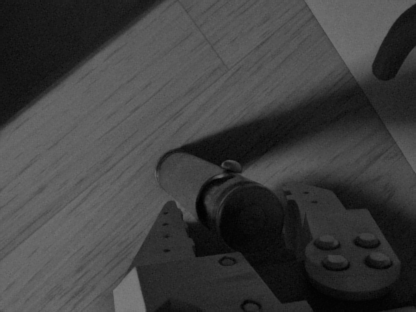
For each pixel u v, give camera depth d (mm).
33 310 265
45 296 266
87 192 265
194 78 272
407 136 306
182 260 156
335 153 297
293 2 281
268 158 287
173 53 268
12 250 259
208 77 274
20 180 257
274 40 281
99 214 268
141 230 274
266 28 279
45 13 1107
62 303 268
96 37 1043
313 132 292
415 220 315
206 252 284
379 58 66
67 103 258
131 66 264
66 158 261
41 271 264
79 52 996
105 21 1139
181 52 269
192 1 267
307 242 172
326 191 217
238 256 157
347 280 141
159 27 265
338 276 141
